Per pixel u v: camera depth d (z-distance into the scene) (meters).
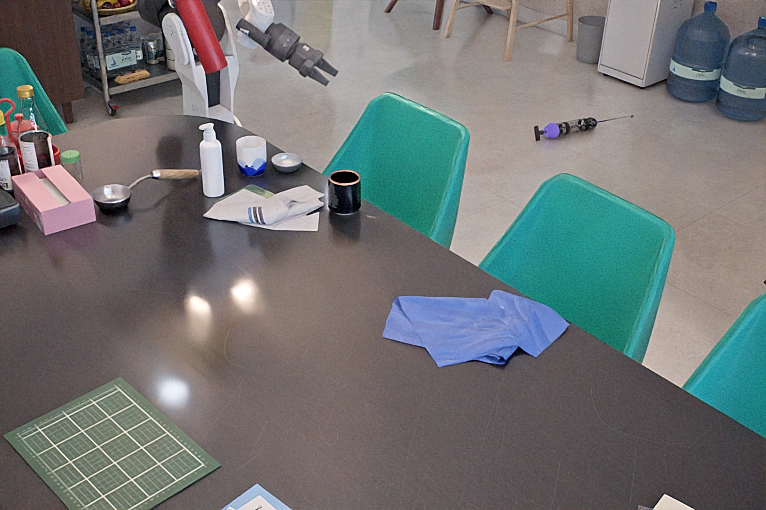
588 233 2.106
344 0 6.097
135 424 1.536
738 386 1.835
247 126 4.356
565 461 1.497
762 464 1.505
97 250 1.996
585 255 2.124
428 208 2.486
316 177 2.318
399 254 2.020
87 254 1.981
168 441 1.504
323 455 1.492
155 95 4.639
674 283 3.320
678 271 3.389
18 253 1.976
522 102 4.708
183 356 1.696
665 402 1.629
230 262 1.971
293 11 5.865
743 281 3.345
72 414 1.552
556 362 1.715
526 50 5.377
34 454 1.470
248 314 1.814
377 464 1.479
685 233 3.627
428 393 1.630
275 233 2.079
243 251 2.011
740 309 3.193
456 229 3.599
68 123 4.317
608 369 1.702
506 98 4.747
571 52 5.371
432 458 1.494
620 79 5.027
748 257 3.488
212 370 1.665
